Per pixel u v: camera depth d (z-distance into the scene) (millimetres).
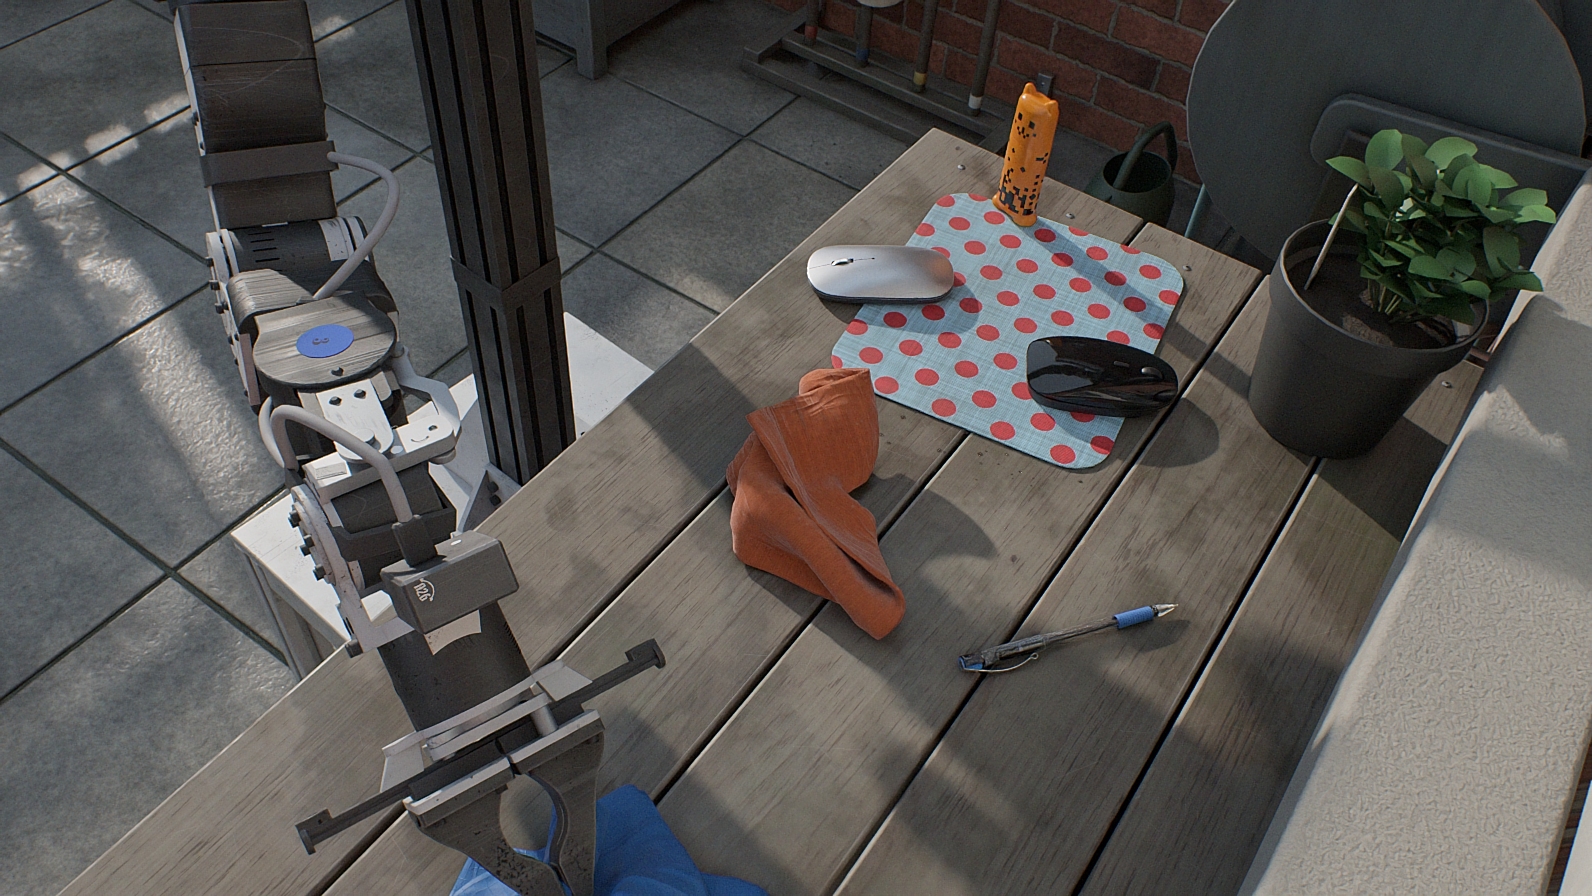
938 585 772
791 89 2645
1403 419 893
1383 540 818
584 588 754
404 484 555
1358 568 801
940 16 2635
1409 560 648
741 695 715
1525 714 587
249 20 663
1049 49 2533
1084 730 712
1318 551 809
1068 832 670
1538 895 529
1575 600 633
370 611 1187
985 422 863
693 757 694
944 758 695
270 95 675
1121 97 2503
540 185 970
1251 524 820
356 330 606
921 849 659
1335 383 803
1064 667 739
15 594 1723
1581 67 1068
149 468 1883
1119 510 821
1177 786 692
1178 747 708
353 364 586
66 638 1683
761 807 669
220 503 1848
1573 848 526
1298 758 708
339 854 638
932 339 915
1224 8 2276
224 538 1806
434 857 640
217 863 631
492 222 950
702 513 798
